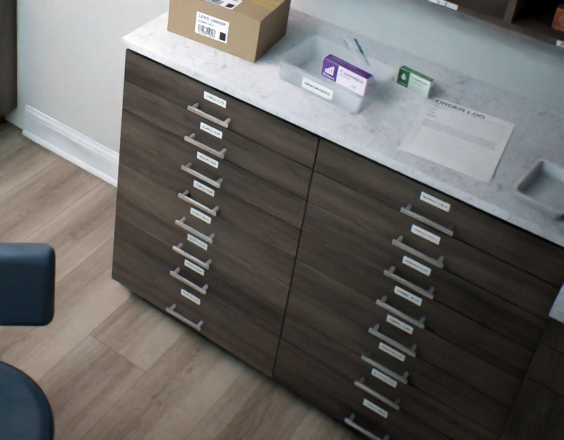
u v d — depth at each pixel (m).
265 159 2.380
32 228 3.282
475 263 2.101
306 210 2.358
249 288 2.598
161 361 2.807
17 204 3.389
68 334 2.873
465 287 2.143
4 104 3.679
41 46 3.528
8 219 3.314
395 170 2.154
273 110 2.277
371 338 2.383
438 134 2.209
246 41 2.429
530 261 2.011
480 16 2.097
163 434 2.585
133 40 2.503
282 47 2.529
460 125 2.250
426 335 2.267
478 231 2.065
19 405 2.028
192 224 2.647
